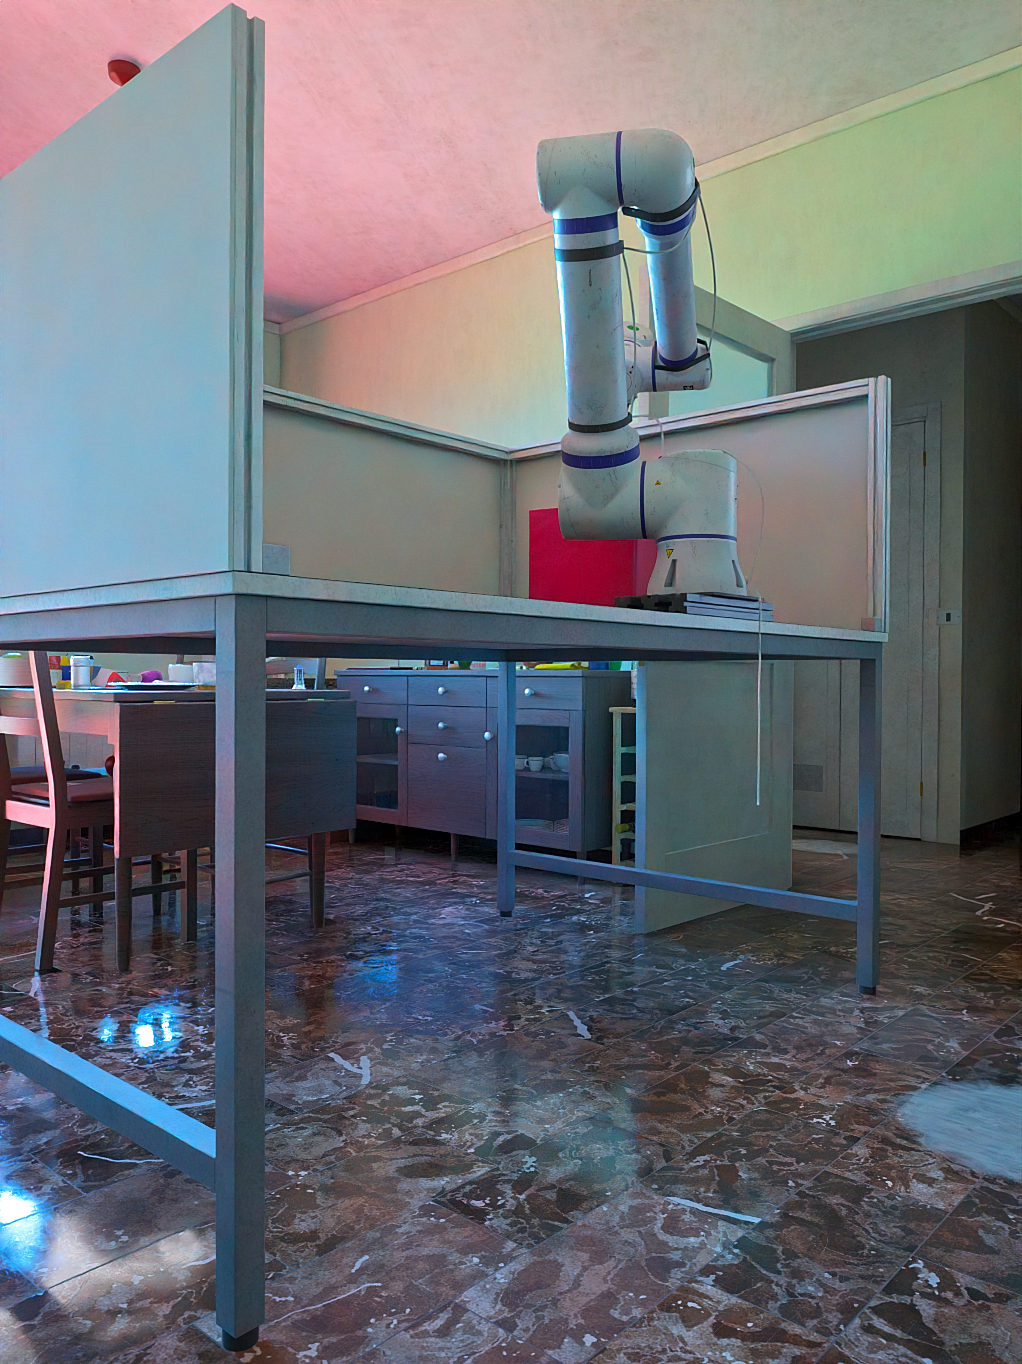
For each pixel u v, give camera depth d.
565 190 1.779
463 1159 1.679
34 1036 1.611
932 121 3.414
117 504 1.324
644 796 3.146
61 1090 1.476
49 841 2.768
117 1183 1.590
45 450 1.463
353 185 4.171
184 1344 1.205
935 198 3.409
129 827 2.647
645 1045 2.209
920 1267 1.373
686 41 3.210
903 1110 1.877
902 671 5.115
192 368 1.203
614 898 3.690
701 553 1.998
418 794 4.496
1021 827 5.527
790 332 3.761
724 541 2.012
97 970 2.743
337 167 4.024
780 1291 1.319
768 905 2.752
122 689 2.993
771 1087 1.984
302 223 4.525
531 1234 1.453
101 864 3.435
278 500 2.752
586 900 3.654
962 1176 1.627
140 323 1.283
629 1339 1.221
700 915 3.368
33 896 3.656
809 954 2.949
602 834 3.996
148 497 1.272
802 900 2.687
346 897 3.679
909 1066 2.094
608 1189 1.583
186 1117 1.320
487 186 4.175
